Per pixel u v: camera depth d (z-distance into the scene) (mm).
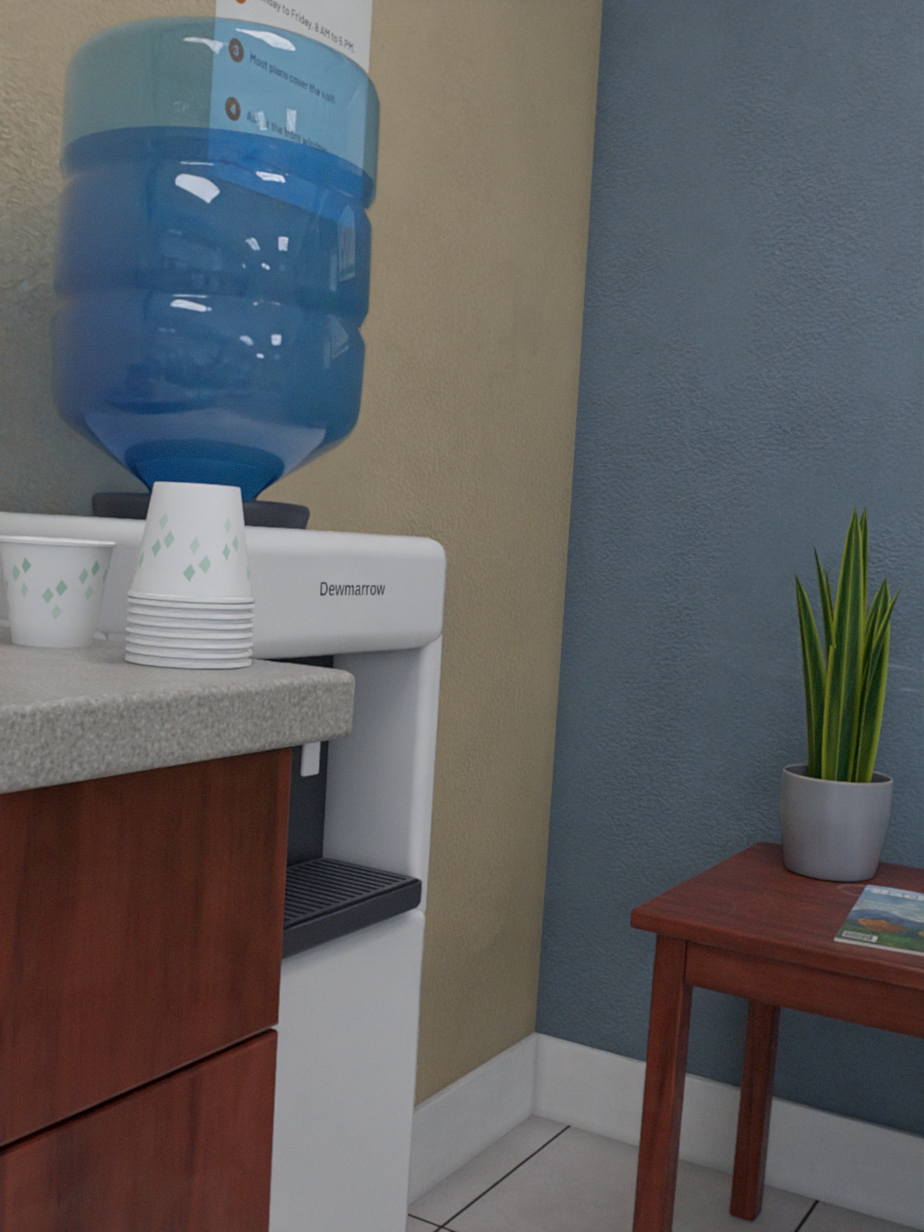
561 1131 2154
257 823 643
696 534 2055
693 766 2066
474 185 1821
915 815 1889
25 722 475
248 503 1043
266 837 650
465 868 1968
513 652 2039
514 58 1886
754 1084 1874
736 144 2003
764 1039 1865
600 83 2119
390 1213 1169
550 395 2072
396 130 1648
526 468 2024
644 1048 2120
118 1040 571
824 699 1742
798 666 1975
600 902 2156
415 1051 1185
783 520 1981
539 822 2170
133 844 570
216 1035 629
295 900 1056
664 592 2085
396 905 1111
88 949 552
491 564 1956
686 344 2055
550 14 1967
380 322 1656
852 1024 1943
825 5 1924
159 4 1279
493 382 1914
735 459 2018
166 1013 597
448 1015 1962
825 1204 1947
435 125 1724
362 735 1190
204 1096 625
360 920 1066
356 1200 1118
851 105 1910
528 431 2019
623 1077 2126
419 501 1771
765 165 1980
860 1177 1926
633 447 2106
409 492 1748
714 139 2021
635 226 2094
